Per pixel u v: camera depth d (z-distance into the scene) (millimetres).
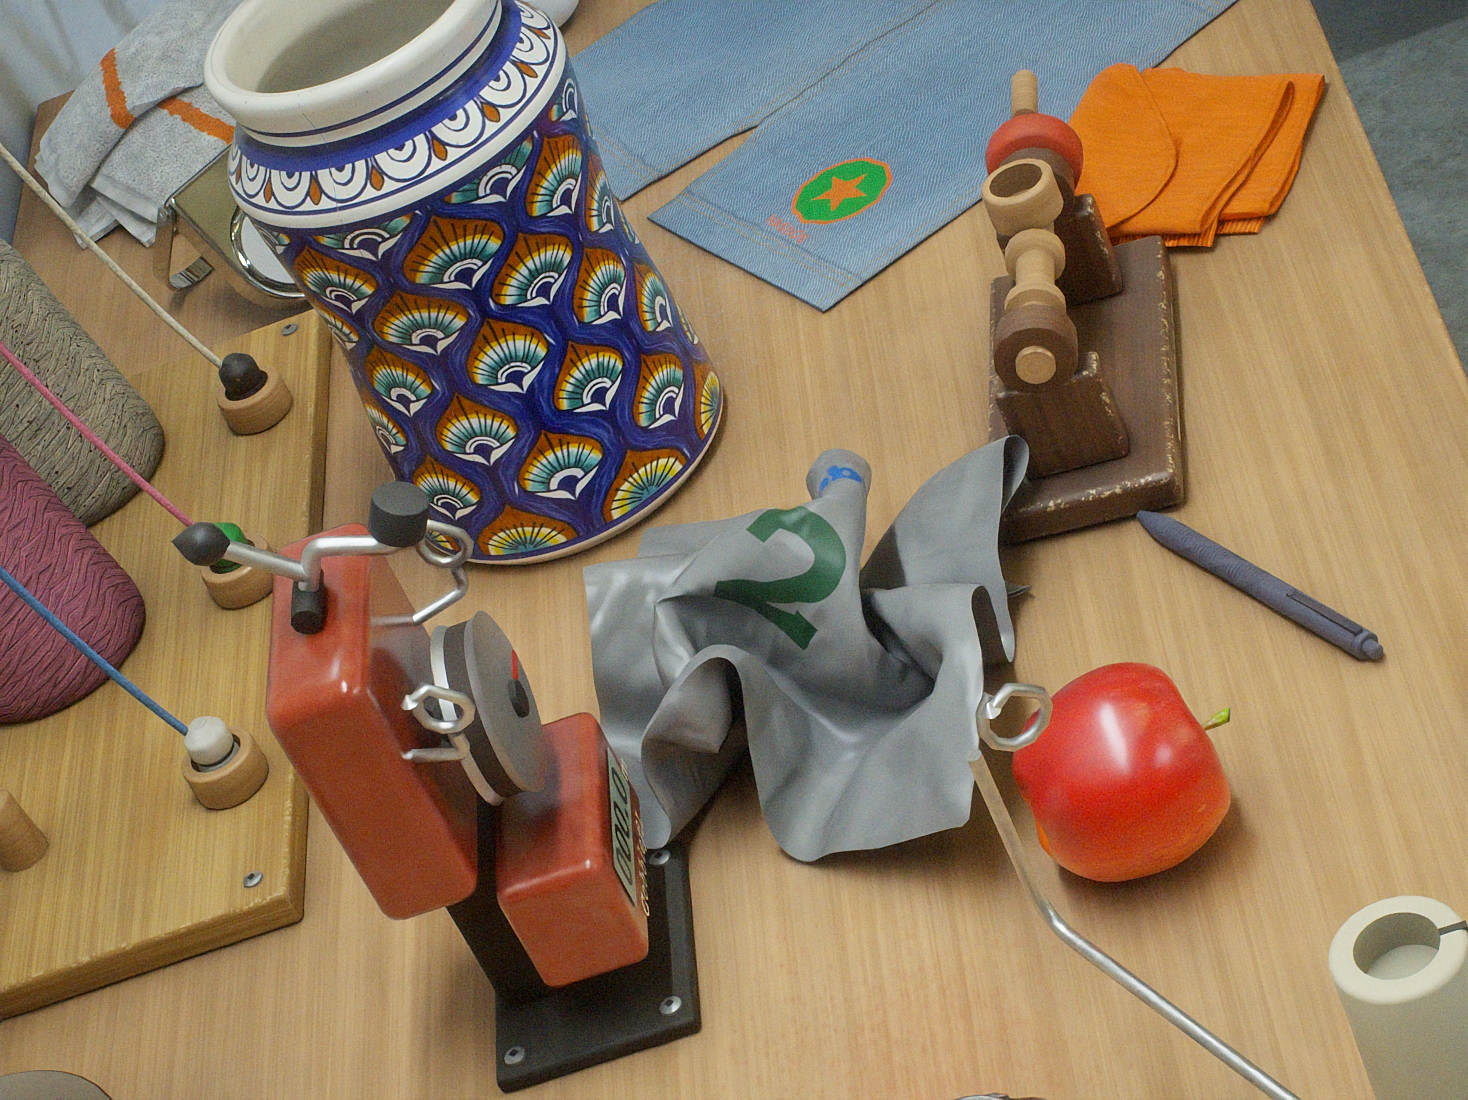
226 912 1377
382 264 1404
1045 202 1399
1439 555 1302
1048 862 1254
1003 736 1315
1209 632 1317
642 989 1270
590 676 1436
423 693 1145
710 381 1527
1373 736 1242
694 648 1329
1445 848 1189
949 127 1653
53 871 1438
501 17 1414
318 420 1643
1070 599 1361
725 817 1338
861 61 1726
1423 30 3151
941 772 1241
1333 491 1353
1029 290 1371
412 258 1402
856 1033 1224
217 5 1896
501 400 1452
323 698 1148
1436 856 1187
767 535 1304
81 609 1514
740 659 1293
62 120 1911
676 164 1719
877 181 1639
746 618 1329
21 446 1605
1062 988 1205
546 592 1492
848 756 1335
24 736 1521
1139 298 1461
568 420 1463
